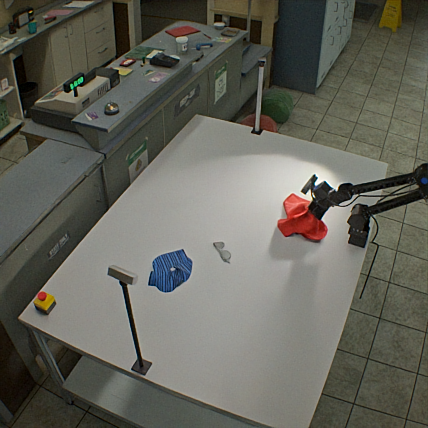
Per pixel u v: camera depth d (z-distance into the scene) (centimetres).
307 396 167.4
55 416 236.8
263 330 189.3
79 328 186.7
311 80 494.0
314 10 441.8
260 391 169.0
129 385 230.6
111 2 497.8
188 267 212.7
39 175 242.3
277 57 492.9
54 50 441.9
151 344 183.0
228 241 225.3
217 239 226.1
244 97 455.3
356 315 294.1
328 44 488.0
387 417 240.9
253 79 463.9
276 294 202.9
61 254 251.1
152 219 235.0
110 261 214.1
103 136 257.3
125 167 290.0
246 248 222.3
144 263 213.9
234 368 176.2
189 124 299.1
